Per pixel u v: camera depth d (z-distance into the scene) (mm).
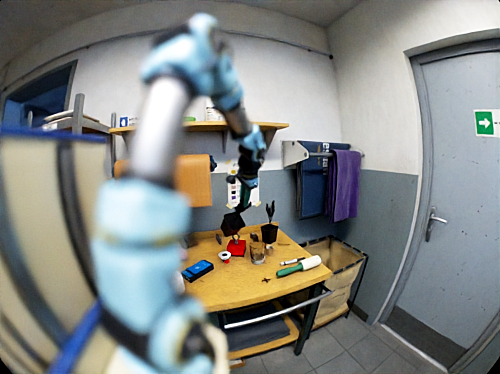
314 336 960
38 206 113
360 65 980
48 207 133
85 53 652
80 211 188
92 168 253
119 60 771
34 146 106
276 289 600
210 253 893
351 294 1186
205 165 737
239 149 537
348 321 1024
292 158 1067
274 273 708
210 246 973
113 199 130
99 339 117
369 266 1051
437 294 493
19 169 79
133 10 701
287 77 1138
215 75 264
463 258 387
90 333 106
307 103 1210
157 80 167
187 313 130
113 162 823
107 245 117
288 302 1286
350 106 1184
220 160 1073
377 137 988
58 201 157
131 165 145
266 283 642
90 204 241
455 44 260
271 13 1027
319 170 1094
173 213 162
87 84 718
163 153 162
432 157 662
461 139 443
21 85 398
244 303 553
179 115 179
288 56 1120
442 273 510
